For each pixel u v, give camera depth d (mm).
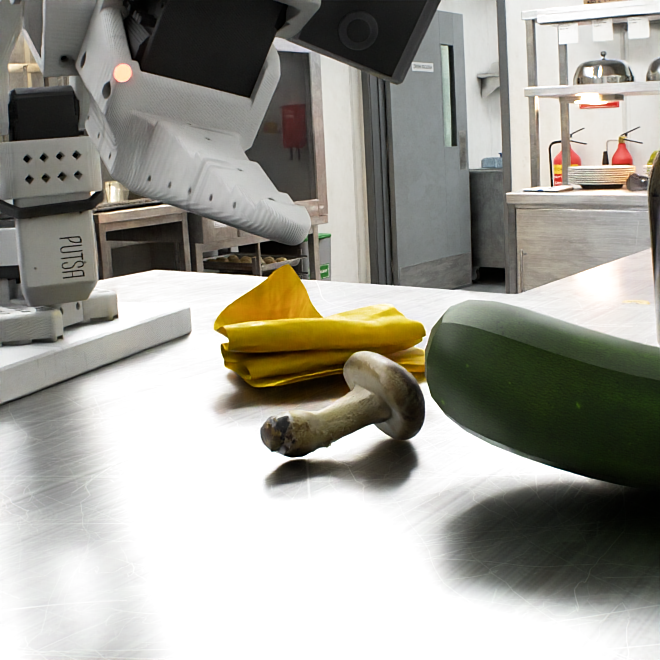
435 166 6427
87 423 377
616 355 266
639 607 205
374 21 278
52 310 460
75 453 339
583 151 5042
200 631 207
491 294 638
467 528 257
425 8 279
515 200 3392
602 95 3397
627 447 258
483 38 7160
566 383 266
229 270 4513
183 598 223
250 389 420
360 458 321
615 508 263
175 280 788
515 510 267
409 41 284
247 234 4070
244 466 318
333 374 440
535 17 3379
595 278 1318
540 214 3357
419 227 6340
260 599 222
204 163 205
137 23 228
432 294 650
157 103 227
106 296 508
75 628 209
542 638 196
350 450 330
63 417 388
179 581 233
